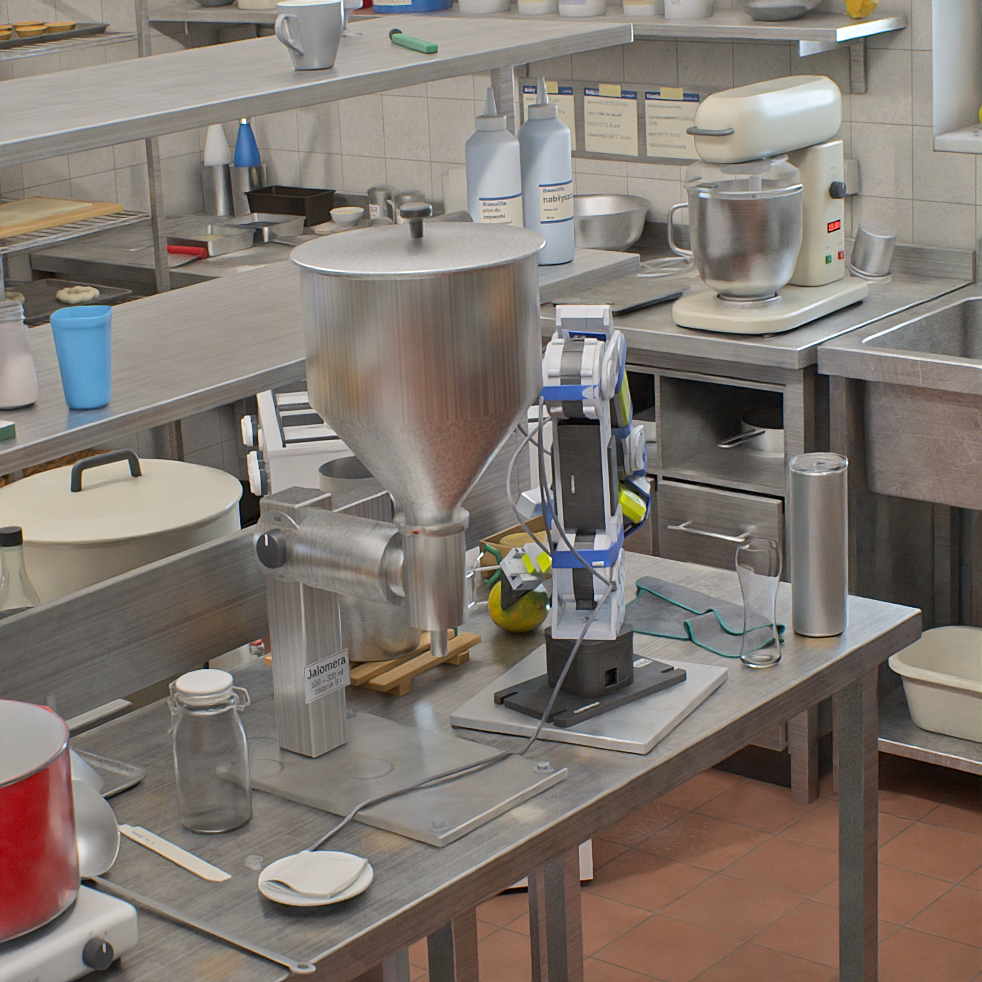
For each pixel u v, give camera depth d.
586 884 4.501
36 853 2.213
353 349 2.431
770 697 2.895
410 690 2.976
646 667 2.940
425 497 2.530
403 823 2.569
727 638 3.084
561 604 2.886
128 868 2.525
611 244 5.328
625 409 2.916
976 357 4.884
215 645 3.062
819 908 4.351
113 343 2.943
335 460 3.047
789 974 4.119
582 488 2.833
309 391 2.517
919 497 4.513
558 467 2.828
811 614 3.069
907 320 4.686
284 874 2.435
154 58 3.120
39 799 2.208
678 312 4.689
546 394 2.756
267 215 5.990
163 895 2.459
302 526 2.681
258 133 6.273
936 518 5.118
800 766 4.777
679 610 3.191
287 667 2.746
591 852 4.474
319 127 6.126
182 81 2.852
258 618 3.117
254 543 2.717
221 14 5.865
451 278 2.398
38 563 3.286
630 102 5.472
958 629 4.840
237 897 2.446
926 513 5.099
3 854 2.186
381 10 5.589
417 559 2.568
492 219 3.159
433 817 2.580
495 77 3.360
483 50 2.997
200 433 6.422
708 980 4.116
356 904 2.417
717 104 4.557
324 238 2.572
